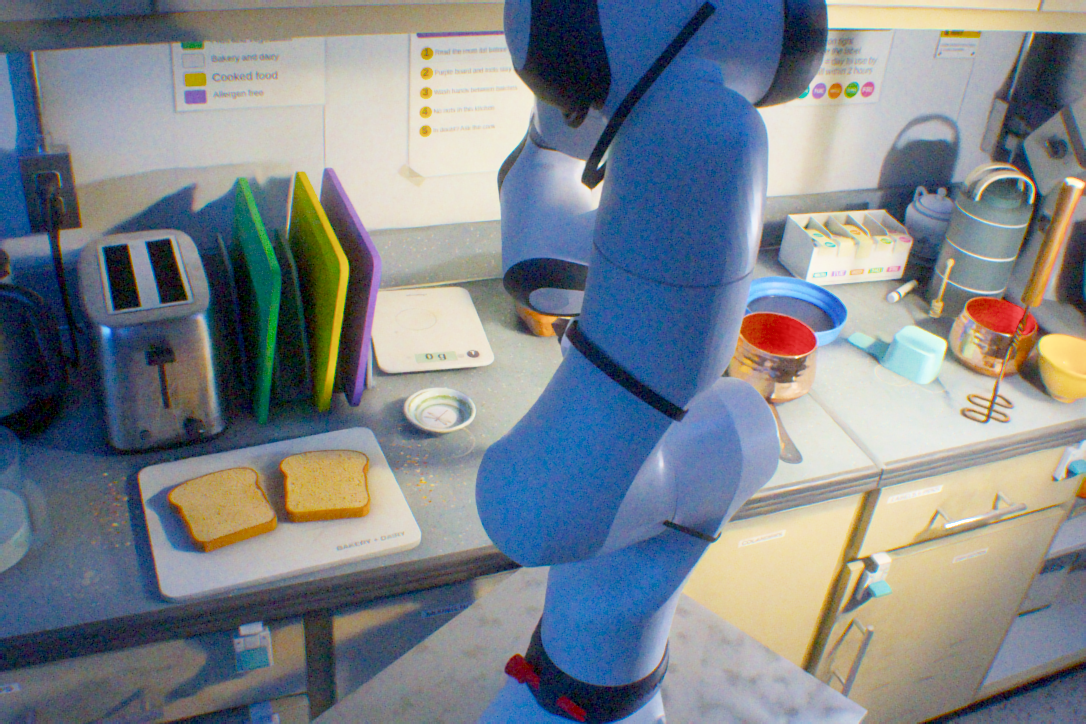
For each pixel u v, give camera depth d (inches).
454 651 41.83
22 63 52.06
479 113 63.65
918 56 74.03
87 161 56.22
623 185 25.47
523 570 45.98
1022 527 68.82
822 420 59.96
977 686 80.19
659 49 25.40
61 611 42.78
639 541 33.21
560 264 39.72
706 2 25.31
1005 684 84.46
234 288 53.82
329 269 52.51
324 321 53.66
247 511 47.62
